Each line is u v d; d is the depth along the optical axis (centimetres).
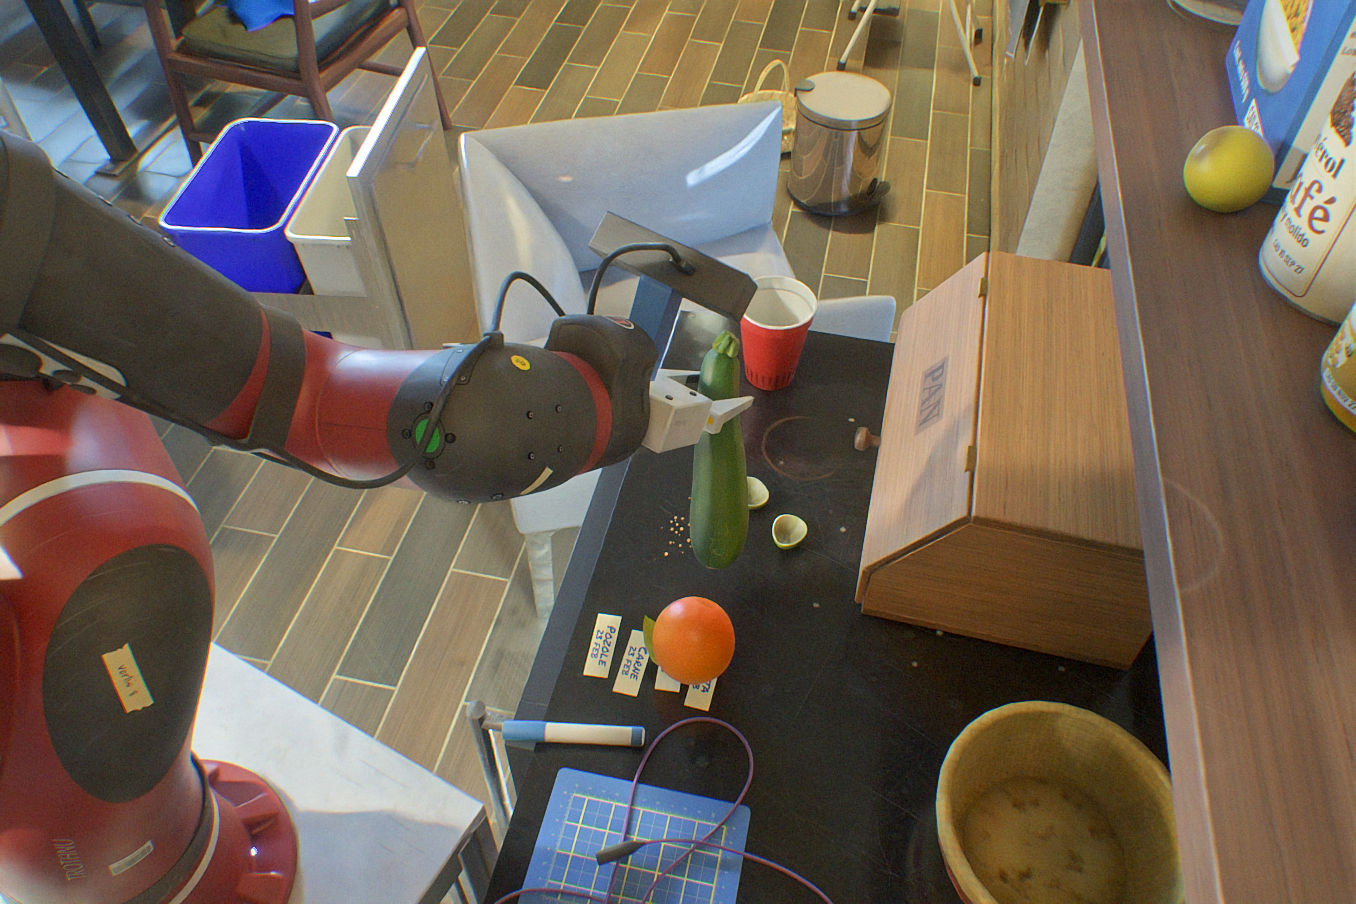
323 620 210.2
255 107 345.5
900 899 87.0
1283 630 42.7
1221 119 71.2
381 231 206.7
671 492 116.9
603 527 120.7
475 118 345.2
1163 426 50.6
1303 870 35.9
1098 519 91.6
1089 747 92.2
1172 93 73.5
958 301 116.8
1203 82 74.8
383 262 208.6
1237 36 75.1
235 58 282.9
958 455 98.3
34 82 352.0
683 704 98.8
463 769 189.4
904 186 325.4
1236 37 75.3
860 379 130.6
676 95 359.8
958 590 99.4
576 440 61.9
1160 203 63.9
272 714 93.4
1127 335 57.5
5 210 45.0
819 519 114.9
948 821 83.6
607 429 65.9
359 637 207.7
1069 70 222.8
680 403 74.1
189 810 71.5
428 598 214.6
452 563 221.0
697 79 368.0
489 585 217.4
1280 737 39.3
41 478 62.1
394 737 193.3
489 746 112.0
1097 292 113.8
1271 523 46.6
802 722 97.9
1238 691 40.7
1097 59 77.6
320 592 214.8
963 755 89.8
